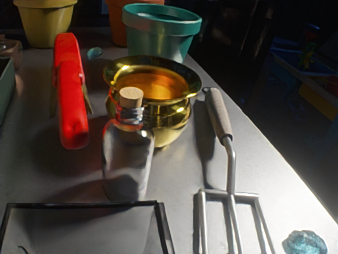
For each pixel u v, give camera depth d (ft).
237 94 3.722
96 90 1.146
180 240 0.619
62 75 0.746
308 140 6.191
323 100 4.773
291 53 6.709
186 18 1.321
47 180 0.699
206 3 4.418
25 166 0.723
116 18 1.526
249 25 4.303
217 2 4.399
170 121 0.769
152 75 0.948
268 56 4.287
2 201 0.610
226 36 4.547
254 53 4.330
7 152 0.753
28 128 0.864
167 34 1.069
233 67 4.768
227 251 0.608
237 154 0.932
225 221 0.684
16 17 3.641
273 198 0.777
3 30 1.697
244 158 0.919
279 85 9.118
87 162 0.785
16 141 0.801
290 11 15.568
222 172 0.843
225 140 0.849
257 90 3.685
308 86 5.120
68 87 0.677
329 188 4.952
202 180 0.801
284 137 6.284
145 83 0.992
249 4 4.134
